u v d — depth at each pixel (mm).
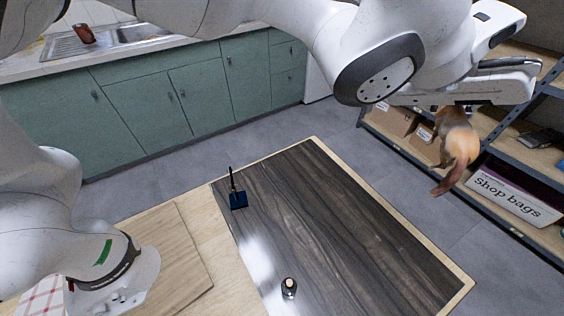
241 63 1692
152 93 1493
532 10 1197
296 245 637
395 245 631
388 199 1573
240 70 1725
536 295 1157
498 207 1379
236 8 193
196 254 612
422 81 309
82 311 477
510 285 1190
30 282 286
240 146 1983
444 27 231
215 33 205
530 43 1250
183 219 703
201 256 623
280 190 770
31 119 1244
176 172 1790
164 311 523
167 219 687
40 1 175
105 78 1302
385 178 1701
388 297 544
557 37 1161
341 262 603
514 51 1180
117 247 458
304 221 688
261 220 693
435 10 216
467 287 557
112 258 448
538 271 1234
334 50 279
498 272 1235
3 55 164
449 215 1478
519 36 1276
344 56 262
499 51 1184
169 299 540
